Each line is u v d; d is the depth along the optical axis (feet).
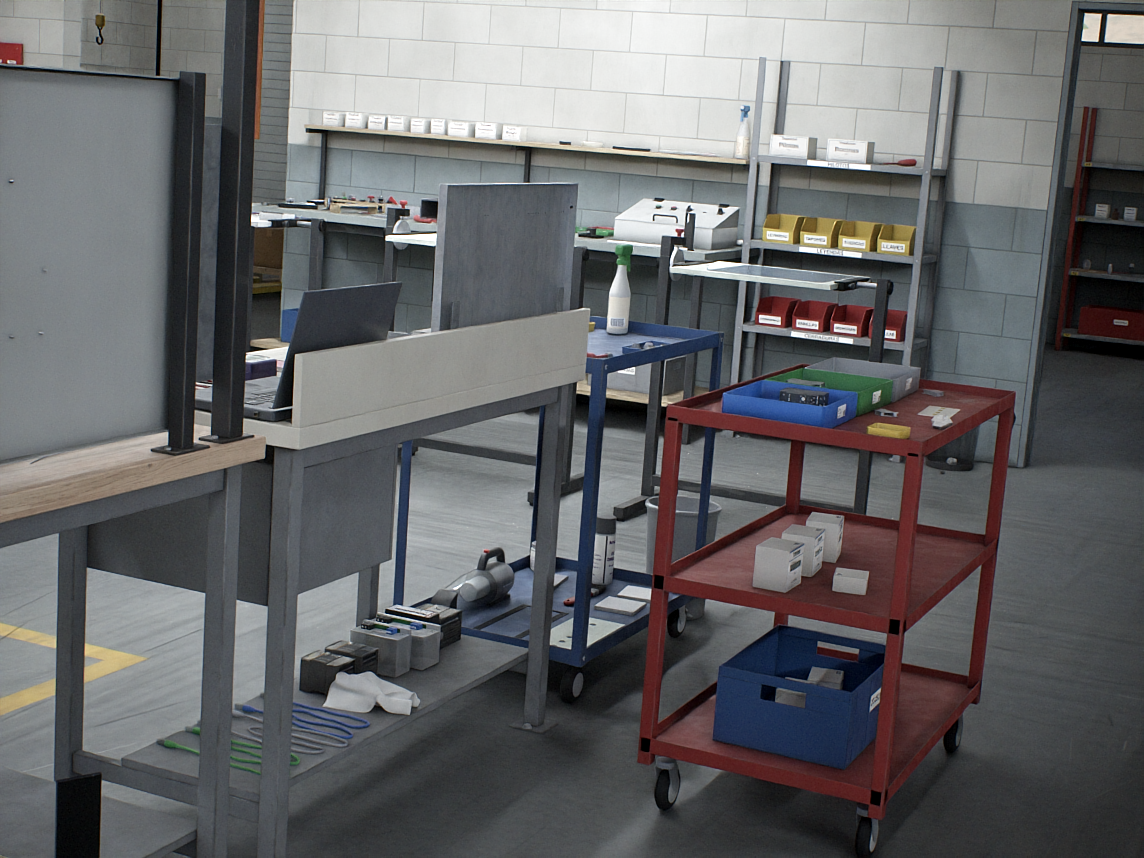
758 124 27.048
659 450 26.400
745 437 28.038
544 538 13.847
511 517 21.367
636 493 23.256
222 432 9.673
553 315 13.069
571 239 13.560
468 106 30.392
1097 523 23.495
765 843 12.191
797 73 27.838
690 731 12.772
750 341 28.764
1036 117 26.366
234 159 9.402
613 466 24.938
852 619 11.602
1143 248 43.370
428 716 14.224
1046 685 16.246
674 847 12.012
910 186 27.310
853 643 13.431
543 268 13.270
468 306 12.282
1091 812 13.205
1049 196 26.437
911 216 27.366
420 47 30.639
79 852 9.580
